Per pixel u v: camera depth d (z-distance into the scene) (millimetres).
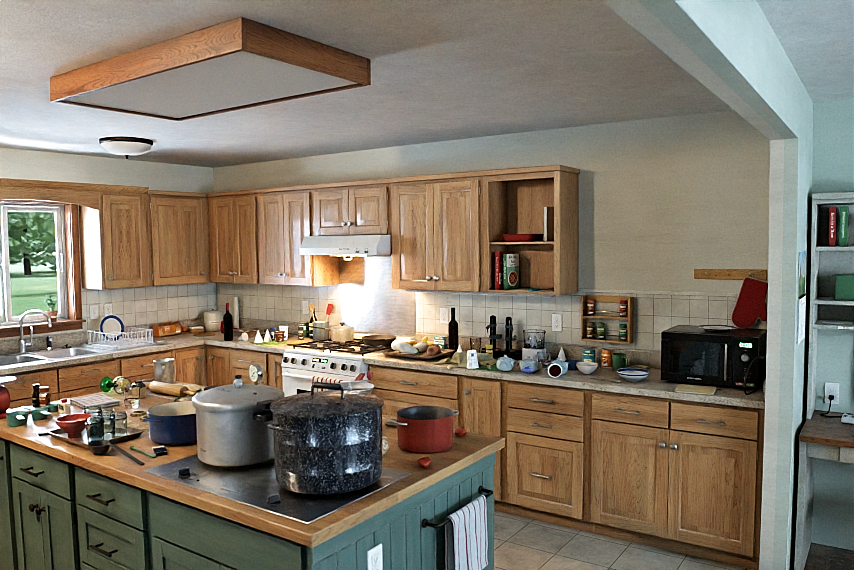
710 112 3911
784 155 3088
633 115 4003
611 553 3669
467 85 3209
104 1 2015
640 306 4207
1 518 3026
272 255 5584
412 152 5126
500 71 2950
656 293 4143
